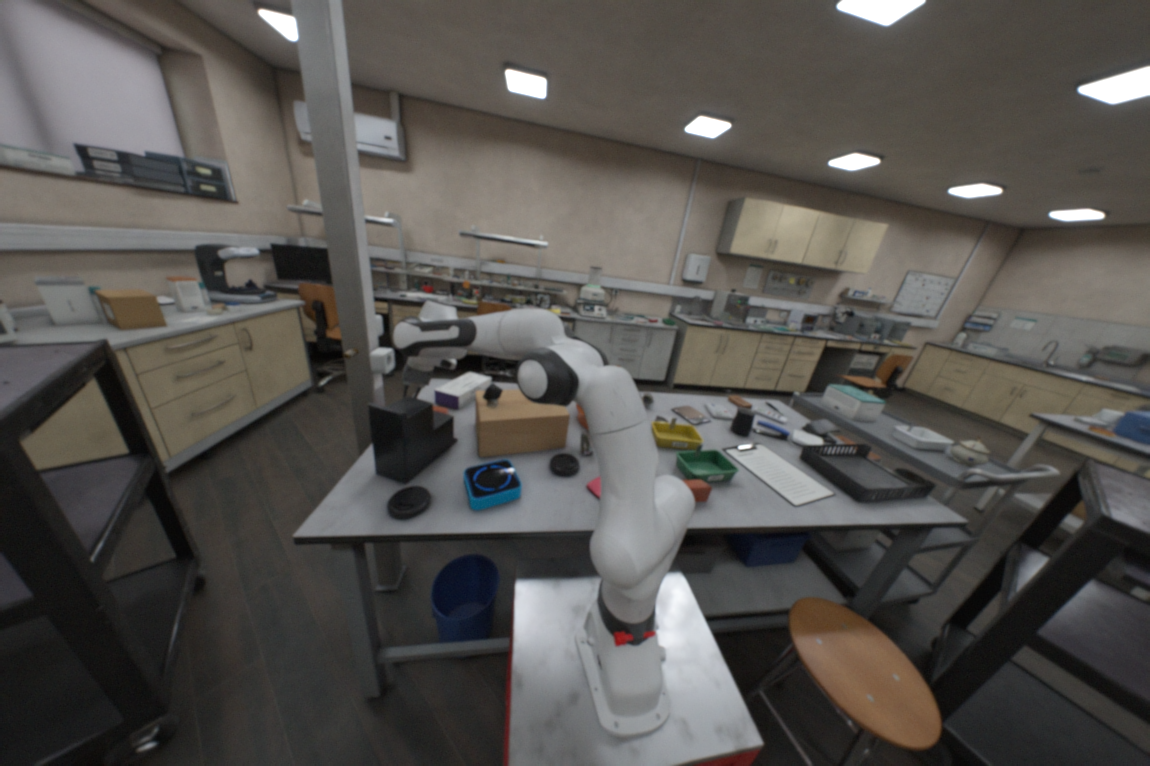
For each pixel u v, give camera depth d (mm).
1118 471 981
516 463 1006
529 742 514
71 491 845
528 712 547
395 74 2583
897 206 4058
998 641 878
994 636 883
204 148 2384
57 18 1694
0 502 549
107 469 926
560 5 1612
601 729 539
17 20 1569
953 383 4614
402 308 3090
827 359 4512
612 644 580
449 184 3274
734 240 3601
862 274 4355
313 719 951
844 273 4310
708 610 1197
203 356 1758
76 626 663
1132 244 3614
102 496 843
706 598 1240
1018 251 4469
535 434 1050
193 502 1578
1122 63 1477
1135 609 949
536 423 1035
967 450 1294
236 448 1969
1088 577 753
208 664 1034
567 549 1613
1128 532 708
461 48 2099
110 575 1233
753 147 3009
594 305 3516
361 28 2038
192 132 2341
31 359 749
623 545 462
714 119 2509
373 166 3126
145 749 830
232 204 2494
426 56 2254
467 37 1975
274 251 2774
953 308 4795
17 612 606
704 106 2393
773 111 2324
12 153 1465
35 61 1633
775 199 3805
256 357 2098
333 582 1318
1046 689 1129
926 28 1440
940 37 1477
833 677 804
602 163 3400
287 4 1906
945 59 1604
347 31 2091
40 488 592
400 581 1357
